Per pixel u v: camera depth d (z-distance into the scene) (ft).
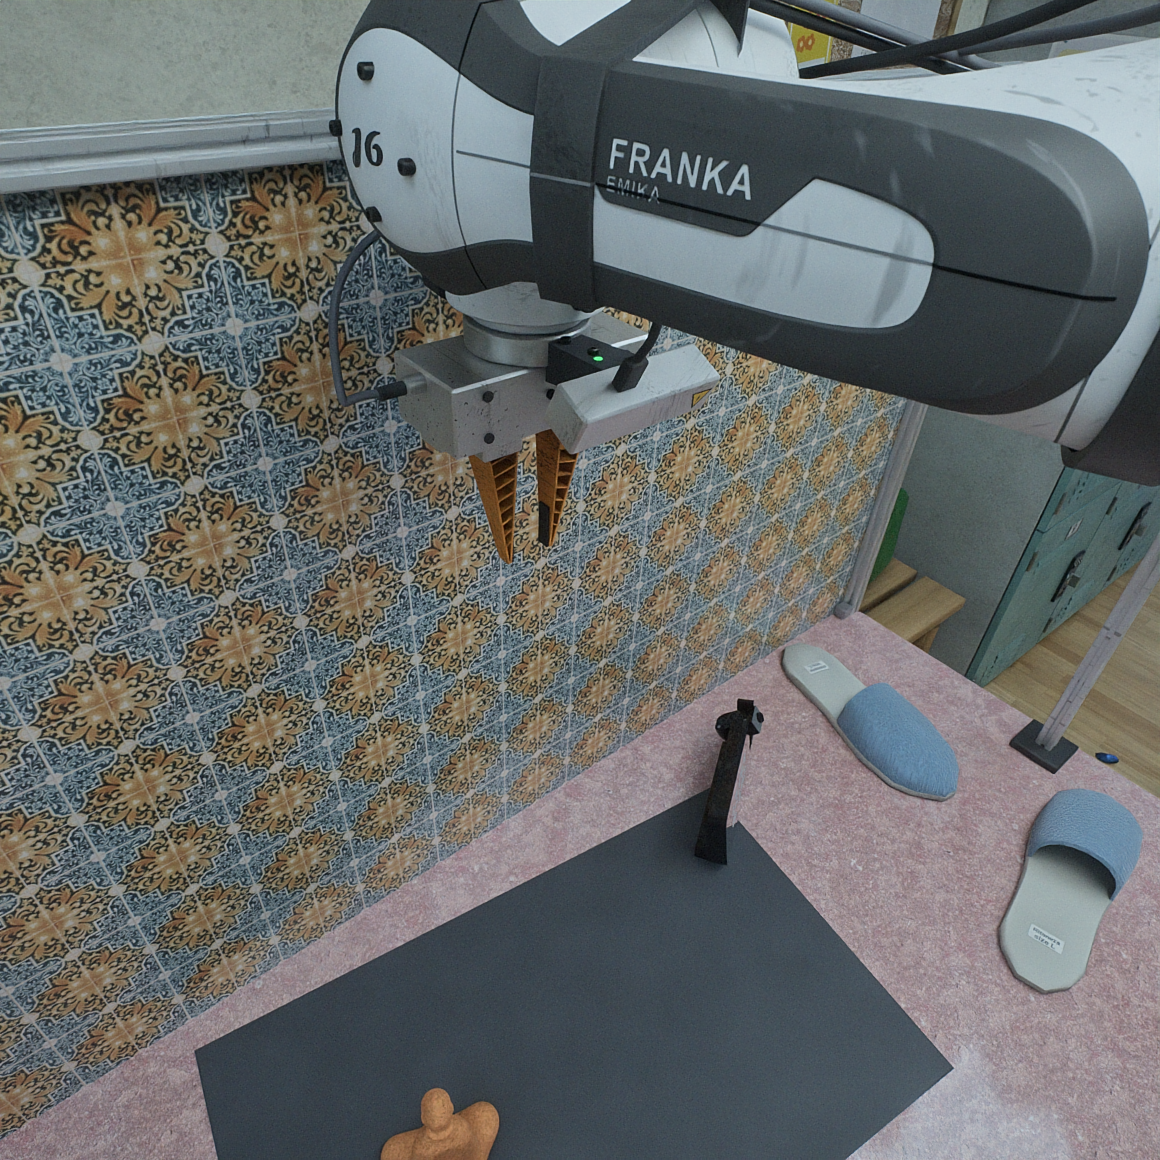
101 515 1.495
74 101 2.298
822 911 2.777
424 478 1.937
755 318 0.668
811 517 3.348
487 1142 2.126
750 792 3.158
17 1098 2.119
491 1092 2.294
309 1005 2.459
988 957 2.673
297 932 2.534
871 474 3.505
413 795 2.558
